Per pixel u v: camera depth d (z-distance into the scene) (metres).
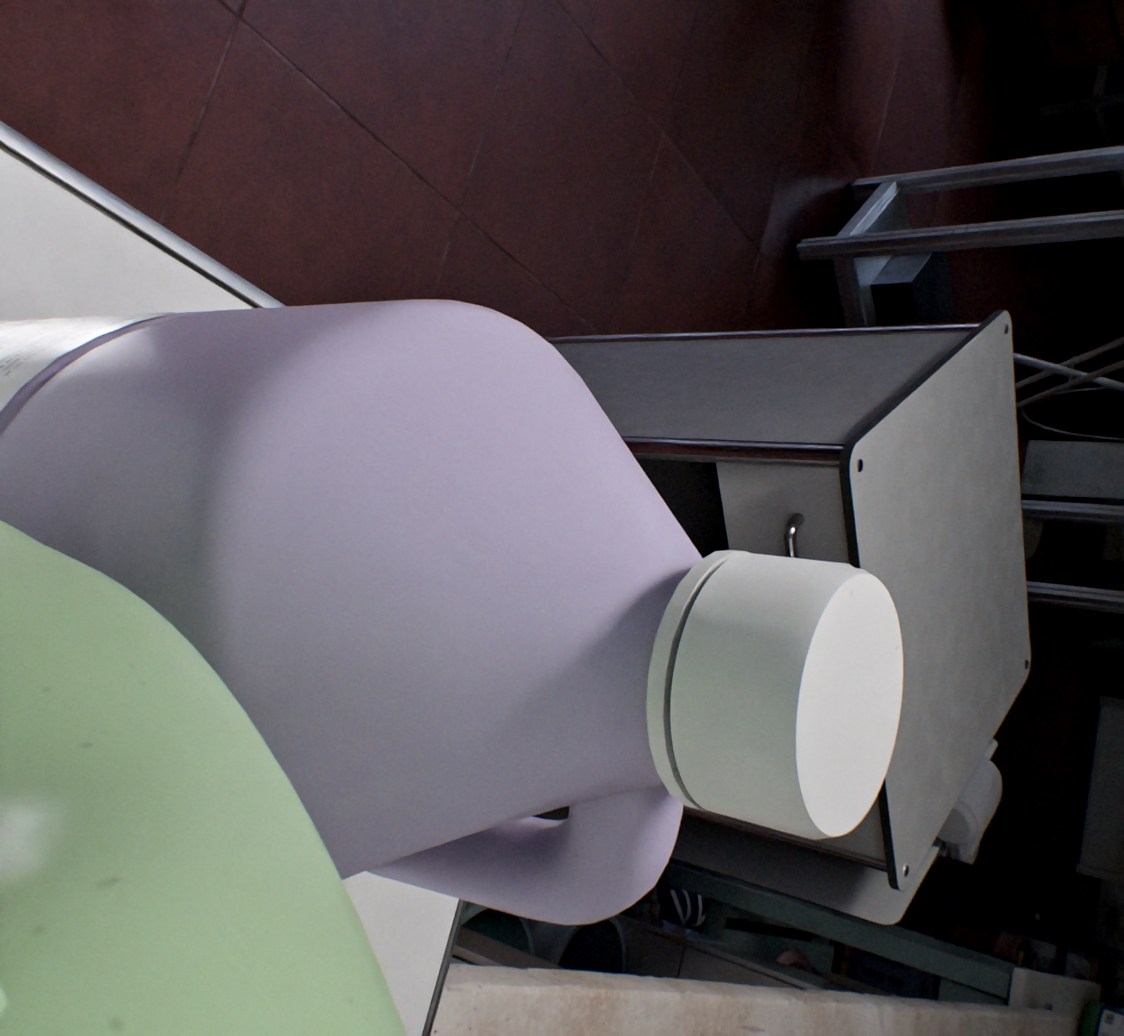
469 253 1.825
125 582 0.180
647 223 2.222
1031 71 4.062
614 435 0.212
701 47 2.336
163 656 0.103
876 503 0.976
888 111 3.107
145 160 1.370
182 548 0.172
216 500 0.172
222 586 0.170
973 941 3.742
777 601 0.162
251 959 0.062
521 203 1.918
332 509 0.173
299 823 0.085
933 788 1.132
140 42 1.357
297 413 0.178
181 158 1.407
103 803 0.074
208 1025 0.056
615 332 2.159
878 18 3.013
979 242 2.437
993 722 1.276
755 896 2.006
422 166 1.731
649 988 0.738
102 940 0.058
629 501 0.191
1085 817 5.384
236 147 1.468
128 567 0.180
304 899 0.072
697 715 0.162
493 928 1.707
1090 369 5.011
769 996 0.880
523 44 1.898
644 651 0.172
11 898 0.060
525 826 0.230
